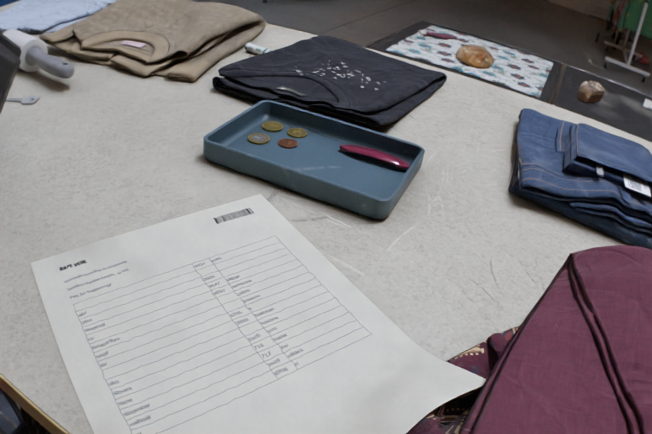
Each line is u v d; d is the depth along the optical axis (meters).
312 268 0.413
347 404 0.310
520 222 0.512
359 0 4.727
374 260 0.433
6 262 0.363
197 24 0.786
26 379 0.283
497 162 0.614
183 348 0.330
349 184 0.518
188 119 0.599
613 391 0.278
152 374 0.308
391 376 0.327
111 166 0.496
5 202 0.424
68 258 0.380
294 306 0.377
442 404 0.296
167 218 0.441
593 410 0.269
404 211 0.499
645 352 0.291
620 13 4.041
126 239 0.409
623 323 0.309
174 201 0.463
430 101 0.744
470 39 3.181
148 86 0.667
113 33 0.765
